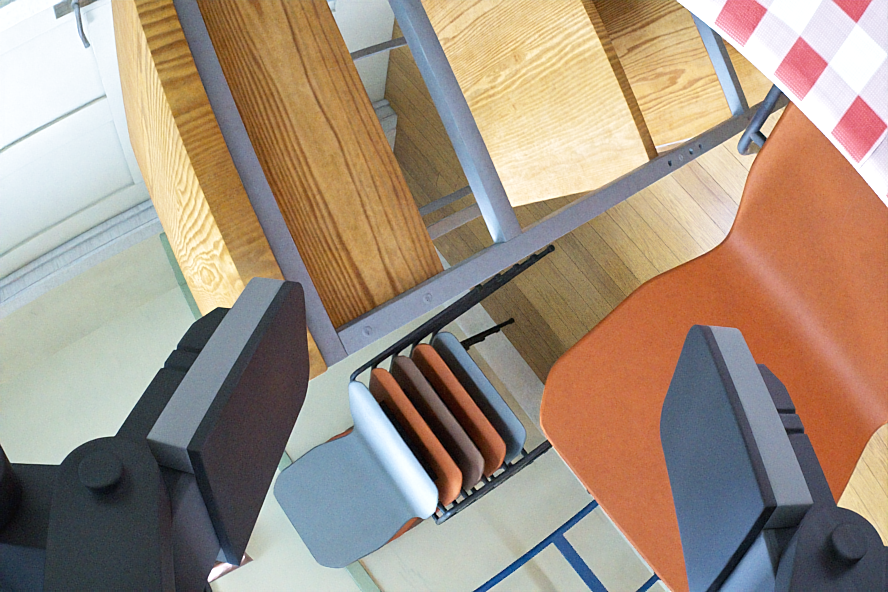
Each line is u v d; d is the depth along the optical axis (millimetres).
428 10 967
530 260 1777
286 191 525
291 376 86
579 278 1780
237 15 503
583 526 1995
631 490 602
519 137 934
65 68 1269
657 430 628
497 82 914
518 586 1848
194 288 1183
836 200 558
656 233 1432
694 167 1239
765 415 65
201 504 58
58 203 1592
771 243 666
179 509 53
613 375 656
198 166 455
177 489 55
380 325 537
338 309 545
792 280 659
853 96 245
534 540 1945
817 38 249
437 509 1798
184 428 57
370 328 532
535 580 1867
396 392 1531
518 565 1632
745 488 58
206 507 60
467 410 1558
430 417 1599
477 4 859
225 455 62
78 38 1230
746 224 687
